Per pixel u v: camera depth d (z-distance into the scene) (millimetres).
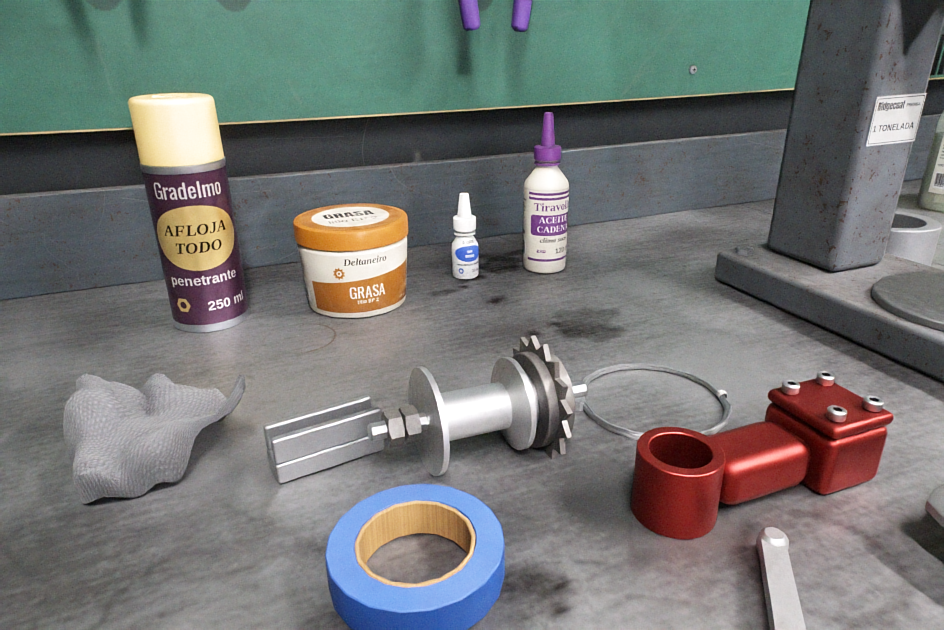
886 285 505
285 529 320
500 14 672
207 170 490
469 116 716
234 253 527
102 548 311
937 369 440
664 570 293
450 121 710
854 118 503
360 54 635
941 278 517
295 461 349
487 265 670
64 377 464
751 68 811
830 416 325
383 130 686
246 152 644
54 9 537
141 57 569
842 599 278
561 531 316
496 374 374
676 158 820
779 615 257
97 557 306
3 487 354
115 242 615
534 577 290
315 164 672
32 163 583
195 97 476
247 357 488
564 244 640
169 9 565
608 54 732
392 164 694
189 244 500
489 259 687
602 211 806
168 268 512
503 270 655
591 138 782
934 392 431
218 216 506
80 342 516
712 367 465
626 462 365
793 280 538
